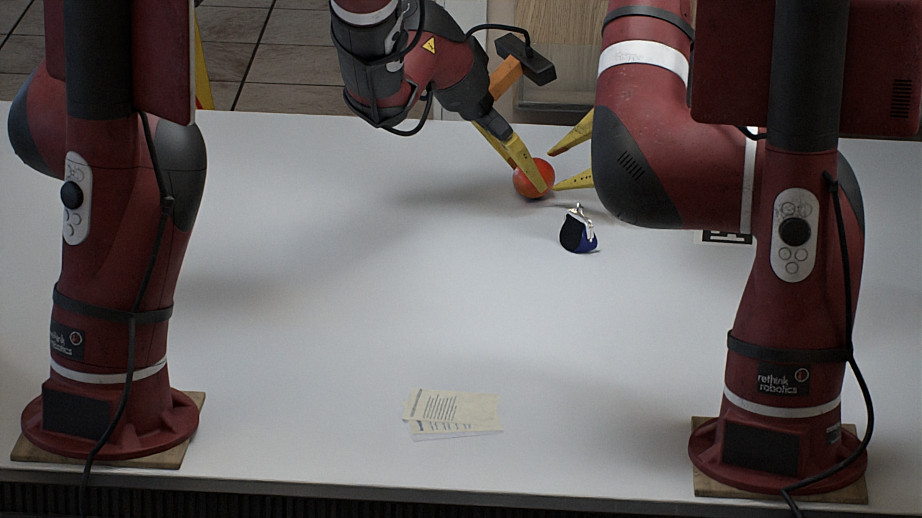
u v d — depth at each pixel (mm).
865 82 2921
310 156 4040
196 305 3485
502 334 3422
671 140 3005
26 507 3019
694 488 3005
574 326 3452
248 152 4050
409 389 3255
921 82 2917
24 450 3049
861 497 2992
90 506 3013
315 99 6597
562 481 3031
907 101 2924
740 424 3009
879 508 2988
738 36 2922
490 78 3774
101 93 2931
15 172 3940
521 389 3264
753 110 2952
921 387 3300
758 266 2978
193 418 3117
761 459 3012
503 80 3763
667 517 2968
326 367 3310
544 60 3744
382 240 3721
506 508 2976
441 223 3789
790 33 2863
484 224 3789
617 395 3255
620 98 3051
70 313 3018
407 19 3623
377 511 2989
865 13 2893
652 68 3065
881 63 2910
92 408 3034
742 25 2917
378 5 3321
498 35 4288
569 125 4341
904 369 3350
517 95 4308
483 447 3109
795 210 2925
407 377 3289
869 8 2891
